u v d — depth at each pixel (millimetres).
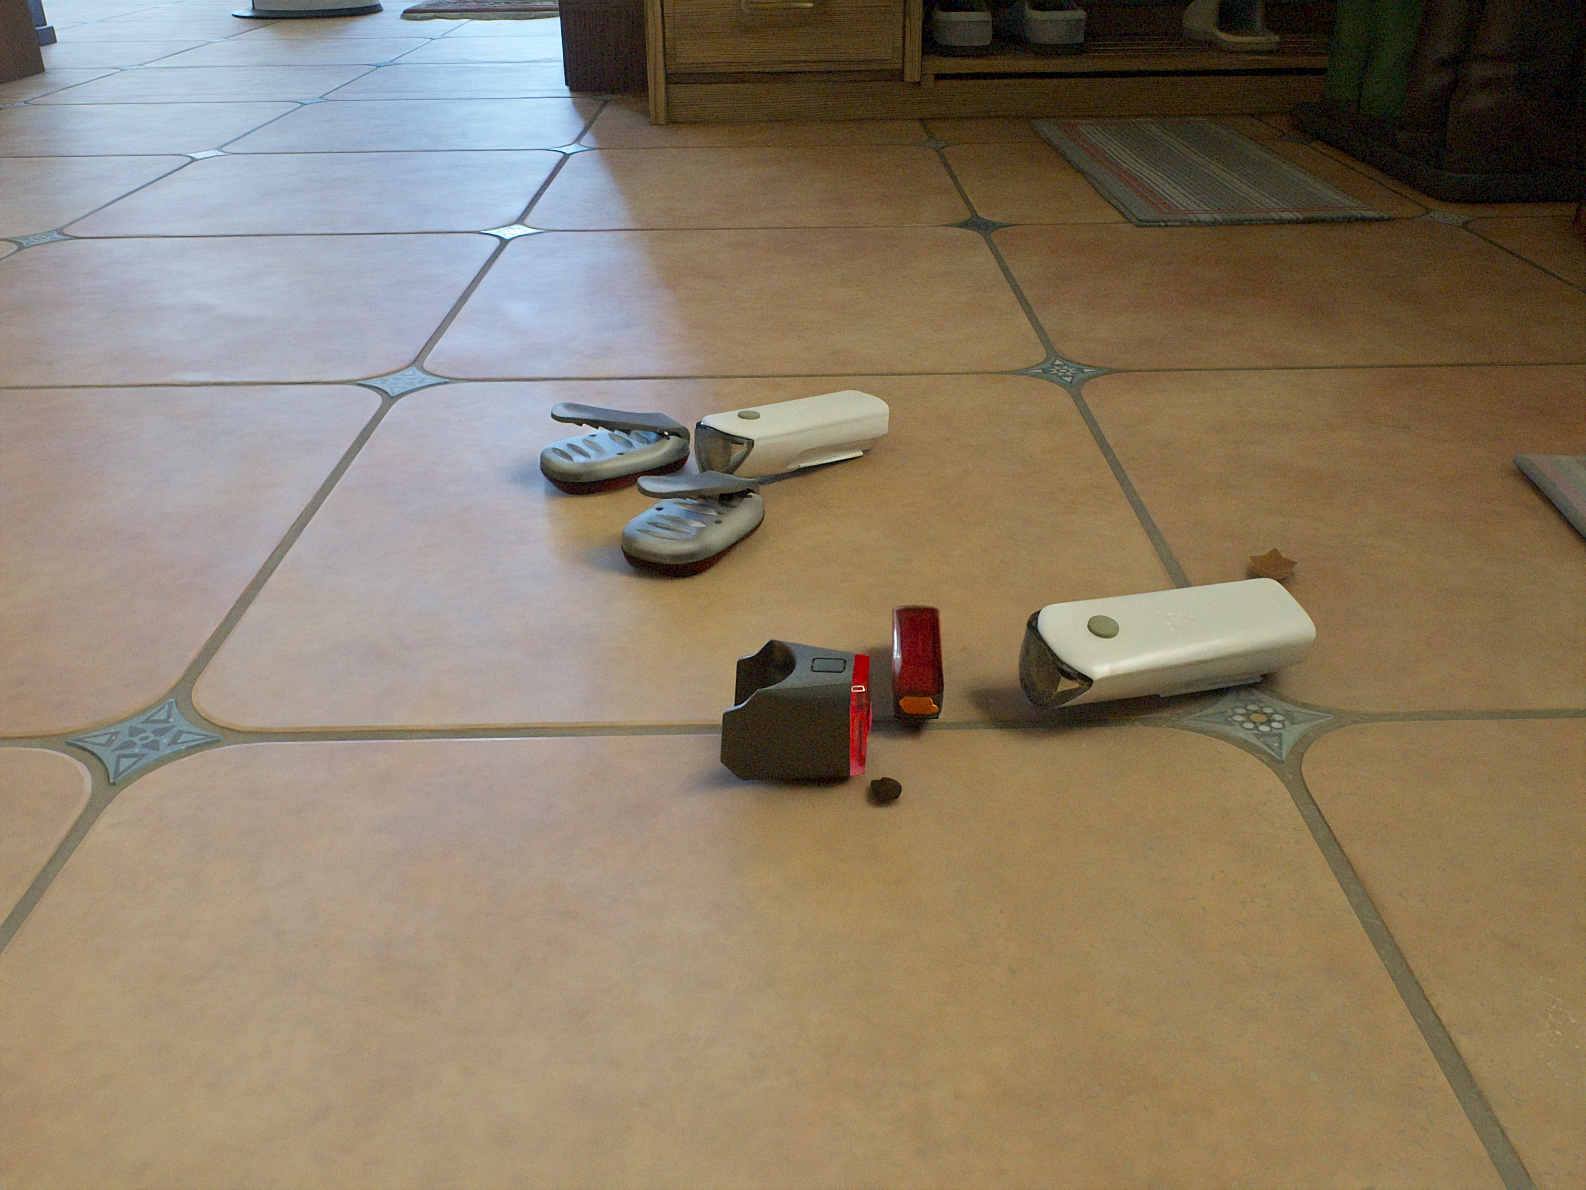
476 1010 439
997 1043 425
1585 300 1125
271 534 756
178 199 1533
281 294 1185
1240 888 488
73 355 1041
